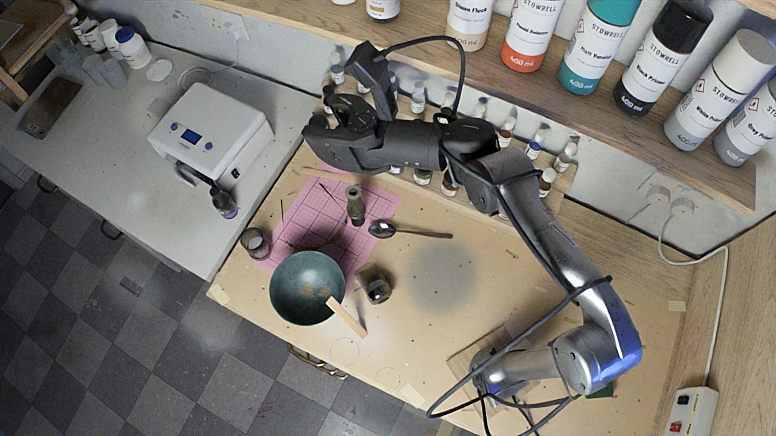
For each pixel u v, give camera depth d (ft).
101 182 3.402
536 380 2.713
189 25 3.652
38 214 6.498
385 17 2.118
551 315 1.309
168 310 5.854
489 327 2.907
